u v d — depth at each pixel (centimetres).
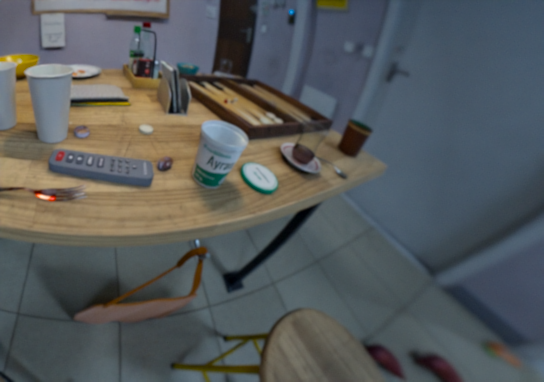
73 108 52.4
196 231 18.8
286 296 29.6
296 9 95.8
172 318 44.8
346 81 55.1
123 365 32.7
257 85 62.9
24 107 54.5
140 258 73.7
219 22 236.0
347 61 52.5
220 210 19.7
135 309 35.3
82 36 130.9
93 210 23.6
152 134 38.8
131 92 61.5
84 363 35.5
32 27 132.6
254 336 19.1
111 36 128.0
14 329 48.6
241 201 19.8
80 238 20.9
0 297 60.9
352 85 50.0
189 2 108.7
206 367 18.0
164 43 123.9
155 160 31.4
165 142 35.8
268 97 51.3
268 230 62.8
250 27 171.2
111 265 73.0
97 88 62.0
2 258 78.7
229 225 18.0
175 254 71.4
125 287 62.2
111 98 53.0
